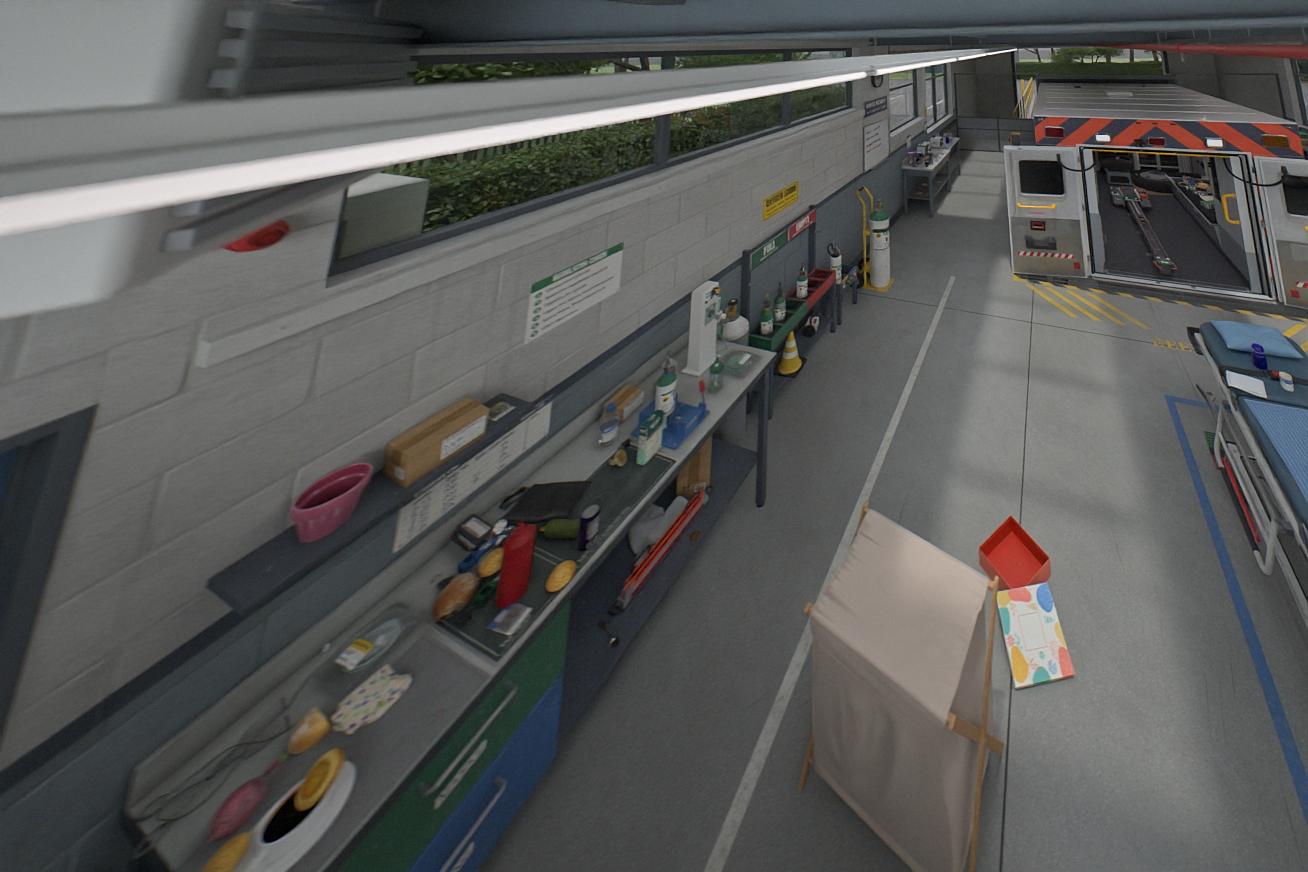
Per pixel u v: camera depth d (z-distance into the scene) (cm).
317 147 39.3
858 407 285.3
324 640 124.4
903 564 160.1
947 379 307.9
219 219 63.2
